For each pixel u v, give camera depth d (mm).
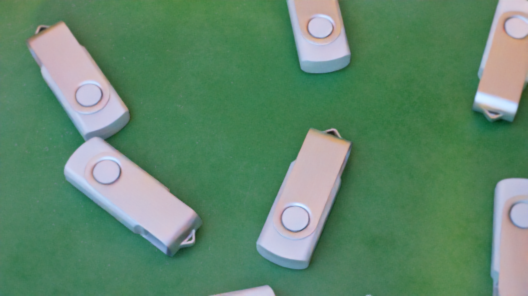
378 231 400
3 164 414
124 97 427
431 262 394
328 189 396
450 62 434
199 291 390
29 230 401
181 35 440
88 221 402
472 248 397
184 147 417
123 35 441
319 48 425
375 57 435
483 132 419
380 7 447
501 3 436
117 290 390
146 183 397
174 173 412
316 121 422
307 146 404
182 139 418
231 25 443
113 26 443
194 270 393
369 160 414
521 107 424
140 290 390
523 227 389
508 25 429
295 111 424
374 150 416
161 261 395
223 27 442
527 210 392
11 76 432
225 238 399
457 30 441
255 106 425
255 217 403
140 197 395
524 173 411
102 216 403
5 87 430
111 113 412
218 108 425
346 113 423
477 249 397
